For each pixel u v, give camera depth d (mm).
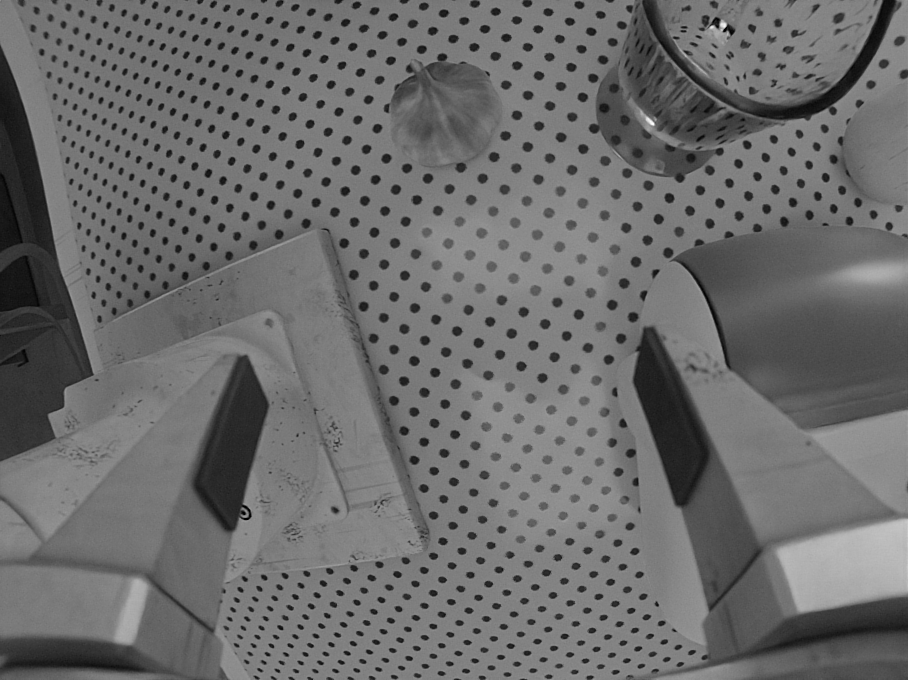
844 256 153
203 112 285
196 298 288
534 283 275
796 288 151
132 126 294
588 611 302
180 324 292
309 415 281
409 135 237
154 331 297
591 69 250
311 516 294
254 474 216
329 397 285
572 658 310
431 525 307
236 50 275
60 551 62
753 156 244
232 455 88
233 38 274
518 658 316
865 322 140
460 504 302
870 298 142
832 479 63
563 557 298
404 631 325
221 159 288
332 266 277
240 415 93
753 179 247
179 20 277
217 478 81
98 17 285
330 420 287
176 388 215
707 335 161
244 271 280
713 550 71
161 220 301
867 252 152
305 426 273
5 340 1147
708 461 74
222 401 90
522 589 306
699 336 163
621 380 220
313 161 281
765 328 150
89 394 225
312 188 283
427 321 286
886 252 151
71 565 57
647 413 98
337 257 288
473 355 286
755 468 67
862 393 134
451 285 281
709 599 70
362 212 282
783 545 54
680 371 86
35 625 50
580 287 271
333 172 280
